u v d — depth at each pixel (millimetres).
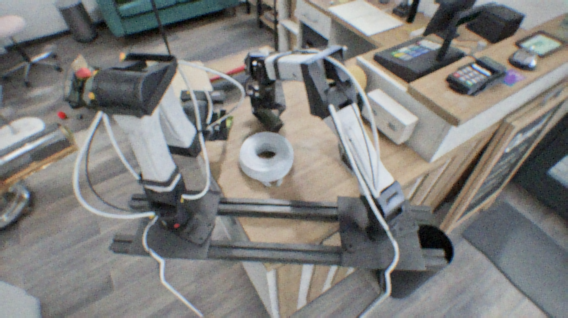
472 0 1034
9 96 2588
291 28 2516
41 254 1656
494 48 993
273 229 784
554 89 1145
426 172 929
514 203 1858
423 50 1243
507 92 838
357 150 615
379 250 698
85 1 3173
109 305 1485
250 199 797
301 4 2198
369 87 1015
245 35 3239
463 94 831
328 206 784
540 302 1472
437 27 1059
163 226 729
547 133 1646
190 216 747
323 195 852
